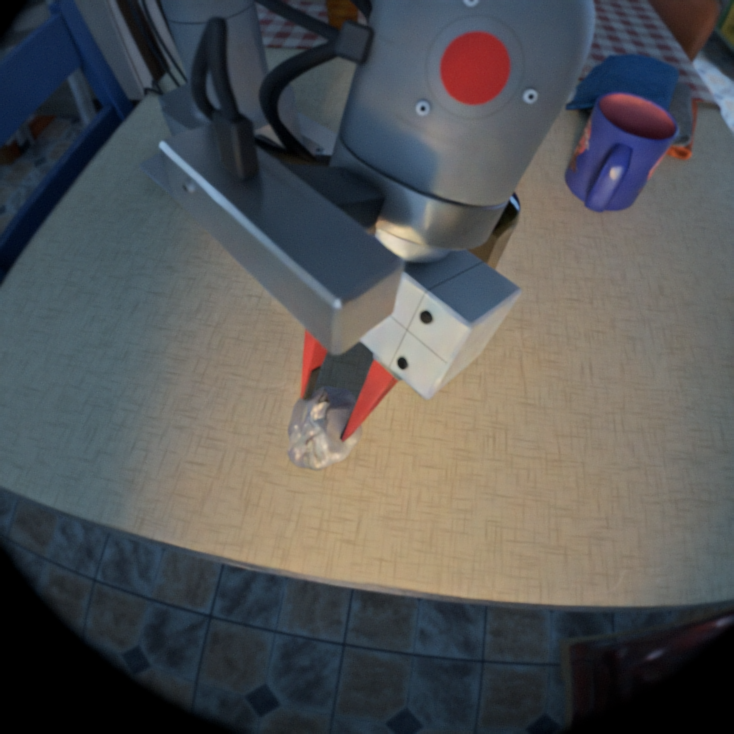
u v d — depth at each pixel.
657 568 0.267
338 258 0.104
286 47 0.644
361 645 0.790
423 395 0.179
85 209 0.436
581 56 0.122
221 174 0.119
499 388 0.341
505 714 0.714
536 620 0.823
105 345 0.347
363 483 0.296
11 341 0.342
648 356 0.362
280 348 0.353
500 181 0.145
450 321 0.158
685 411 0.334
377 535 0.278
